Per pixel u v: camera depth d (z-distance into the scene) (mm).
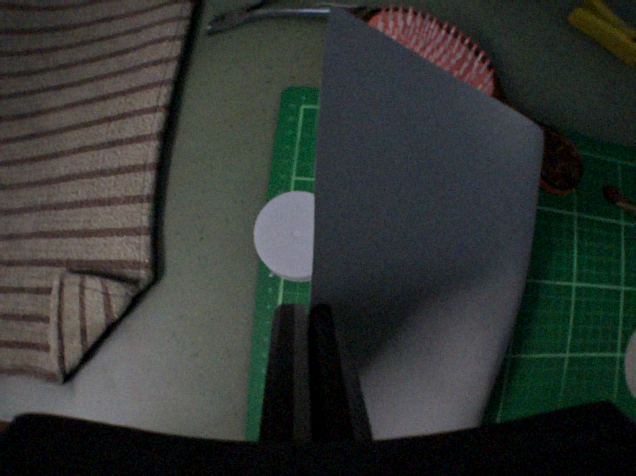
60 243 222
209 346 217
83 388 216
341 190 107
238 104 232
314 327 91
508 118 170
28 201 227
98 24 242
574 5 235
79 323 207
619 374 201
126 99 231
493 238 160
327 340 83
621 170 216
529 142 174
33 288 220
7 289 221
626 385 200
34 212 224
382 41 140
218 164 228
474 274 154
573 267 211
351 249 108
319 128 106
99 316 208
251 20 238
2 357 211
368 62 132
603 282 209
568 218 214
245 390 214
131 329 220
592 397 201
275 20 239
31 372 212
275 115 231
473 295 156
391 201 124
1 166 232
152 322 220
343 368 72
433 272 140
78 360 208
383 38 141
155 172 222
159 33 233
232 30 240
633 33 219
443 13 236
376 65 134
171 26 234
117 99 232
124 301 209
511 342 208
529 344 207
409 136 136
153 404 214
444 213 143
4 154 233
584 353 204
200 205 226
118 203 222
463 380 163
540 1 236
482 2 237
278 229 132
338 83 118
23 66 242
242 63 236
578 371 203
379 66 135
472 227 153
